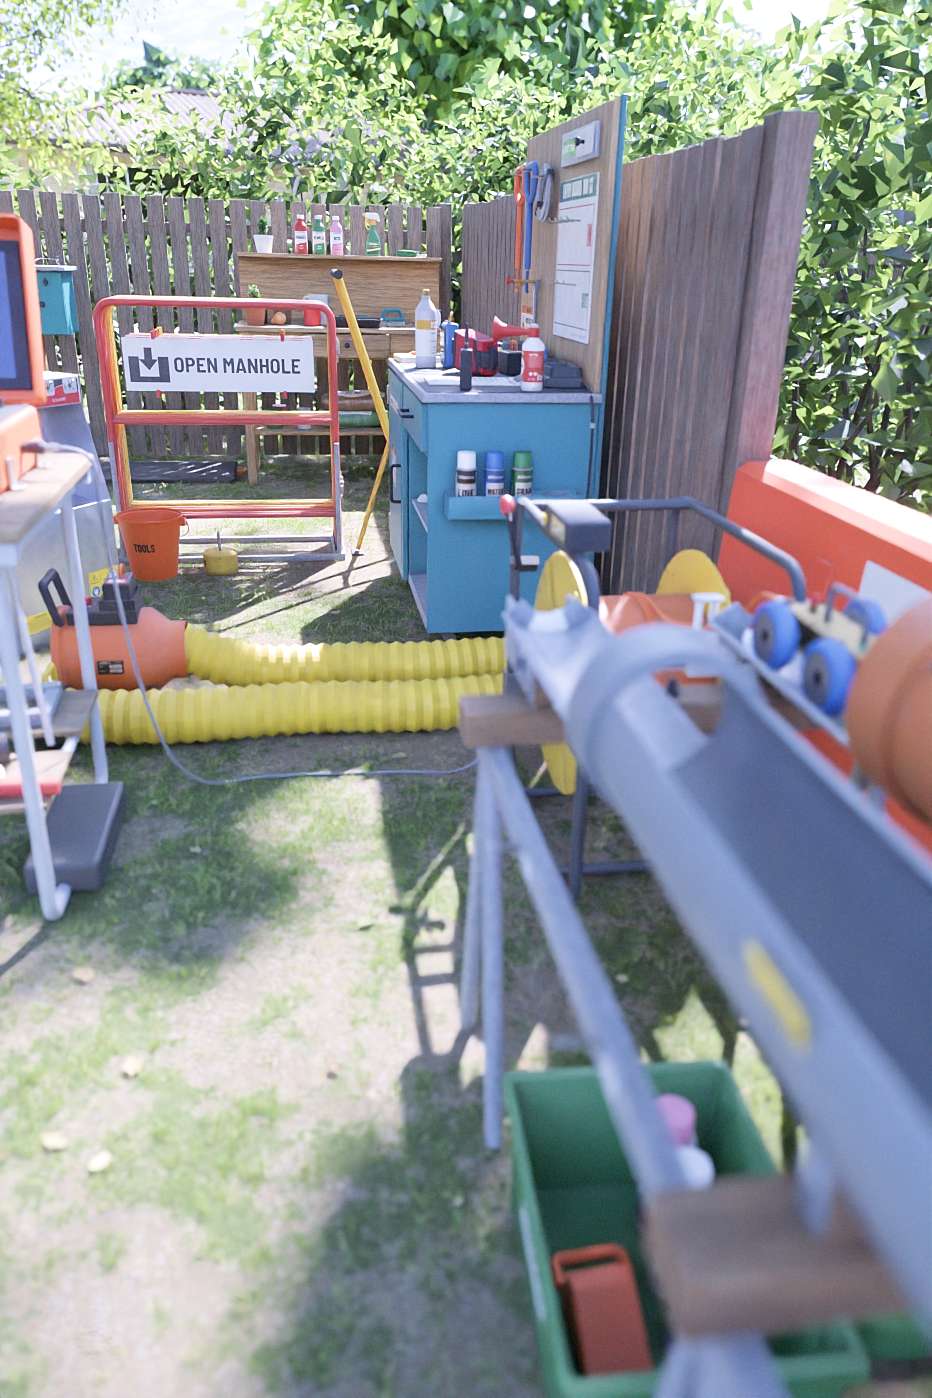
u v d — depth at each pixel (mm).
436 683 2819
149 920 2009
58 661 2795
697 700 1409
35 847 1906
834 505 2085
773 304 2368
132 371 4080
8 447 1903
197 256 6027
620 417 3314
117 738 2676
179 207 5916
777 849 894
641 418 3114
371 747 2754
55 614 2798
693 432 2712
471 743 1363
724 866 694
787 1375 1029
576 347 3241
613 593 3466
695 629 1849
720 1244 629
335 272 3934
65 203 5818
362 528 4529
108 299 3960
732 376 2483
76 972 1859
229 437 6448
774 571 2301
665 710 1163
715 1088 1422
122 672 2845
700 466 2678
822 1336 1116
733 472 2516
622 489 3322
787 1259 621
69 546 2270
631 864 2178
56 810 2262
